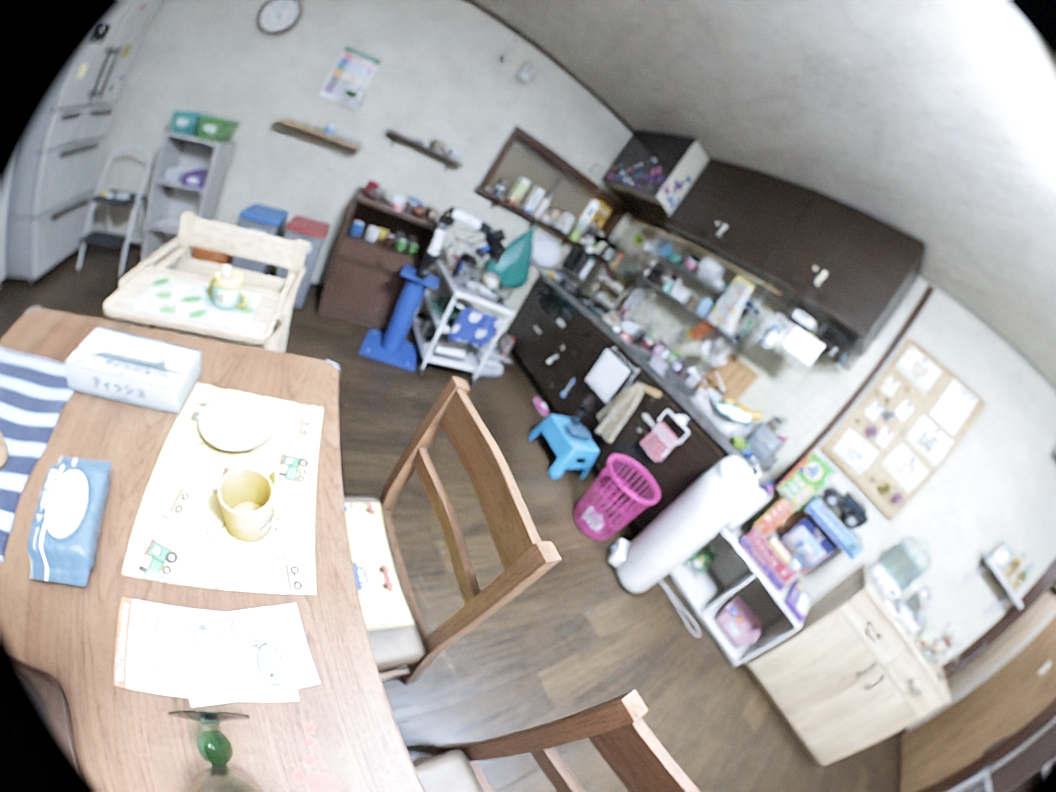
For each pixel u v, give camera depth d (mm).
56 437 138
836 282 1445
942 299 1204
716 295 2355
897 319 1424
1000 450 909
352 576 363
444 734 672
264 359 531
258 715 169
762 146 1482
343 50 1111
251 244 709
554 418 2131
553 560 433
